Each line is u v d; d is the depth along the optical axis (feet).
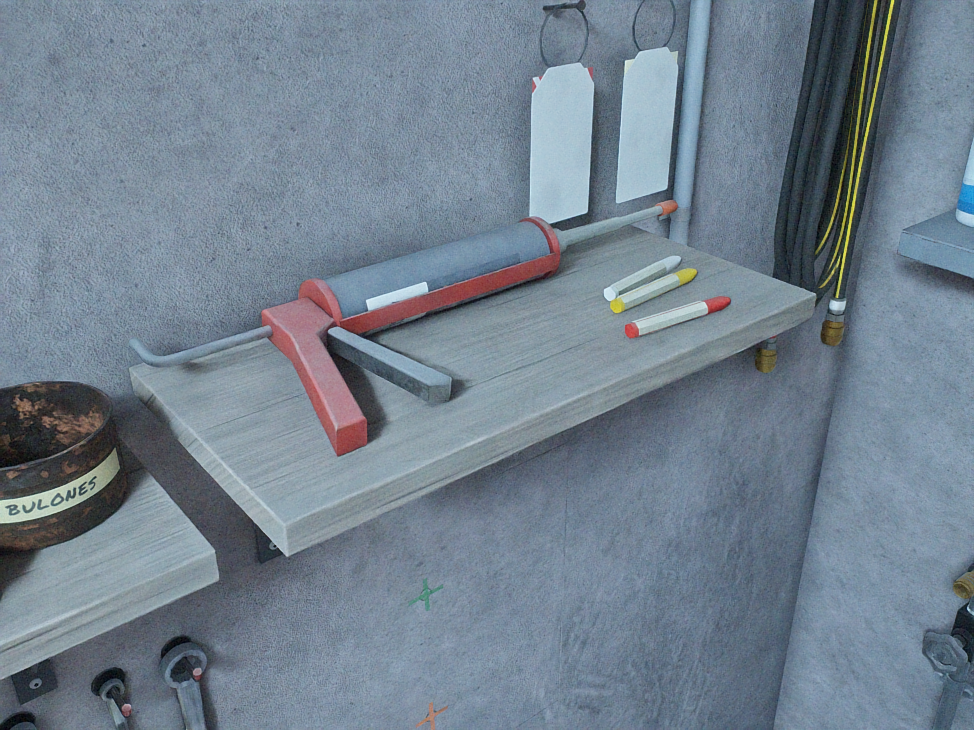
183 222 2.264
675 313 2.464
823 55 3.238
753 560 4.794
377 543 3.072
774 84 3.475
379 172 2.553
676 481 4.067
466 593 3.455
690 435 4.002
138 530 1.909
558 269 2.816
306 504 1.817
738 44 3.270
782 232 3.553
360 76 2.413
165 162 2.184
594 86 2.925
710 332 2.447
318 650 3.085
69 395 2.055
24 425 2.071
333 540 2.947
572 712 4.234
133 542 1.877
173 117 2.158
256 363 2.313
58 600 1.736
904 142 4.026
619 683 4.402
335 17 2.313
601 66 2.913
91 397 2.035
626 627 4.256
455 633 3.501
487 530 3.397
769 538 4.814
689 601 4.534
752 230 3.730
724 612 4.805
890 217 4.175
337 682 3.199
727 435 4.189
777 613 5.207
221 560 2.705
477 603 3.517
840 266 3.759
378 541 3.072
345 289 2.308
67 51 1.975
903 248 3.562
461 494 3.239
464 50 2.580
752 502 4.561
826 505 4.932
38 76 1.959
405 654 3.366
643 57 2.882
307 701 3.142
